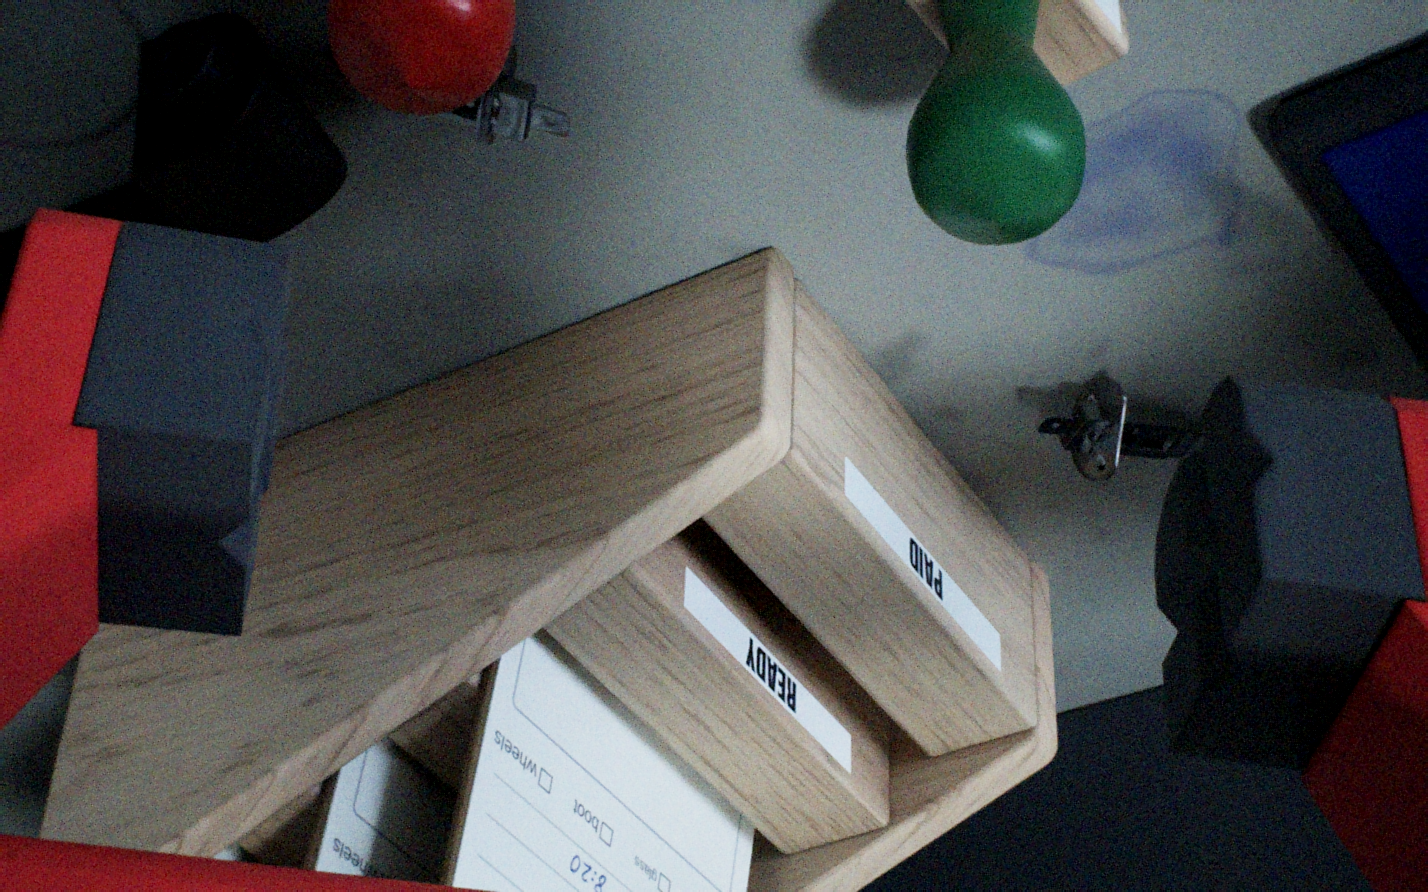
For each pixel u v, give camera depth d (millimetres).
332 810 602
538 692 612
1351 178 568
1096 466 637
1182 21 558
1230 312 623
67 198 608
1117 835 711
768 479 592
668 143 589
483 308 630
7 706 153
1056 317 626
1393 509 157
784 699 636
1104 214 601
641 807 638
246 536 156
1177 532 170
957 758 668
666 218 606
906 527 625
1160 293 619
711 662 617
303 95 582
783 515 601
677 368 603
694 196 601
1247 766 703
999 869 723
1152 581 699
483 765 588
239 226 578
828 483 595
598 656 617
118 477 149
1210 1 554
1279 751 165
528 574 589
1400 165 564
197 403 148
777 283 605
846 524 603
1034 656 675
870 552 610
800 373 600
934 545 637
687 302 614
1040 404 649
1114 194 596
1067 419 630
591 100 580
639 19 563
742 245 612
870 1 557
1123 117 579
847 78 573
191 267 154
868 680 647
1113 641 719
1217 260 610
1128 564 694
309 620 619
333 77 578
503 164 595
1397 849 160
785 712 635
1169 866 697
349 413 658
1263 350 632
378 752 621
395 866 617
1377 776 159
